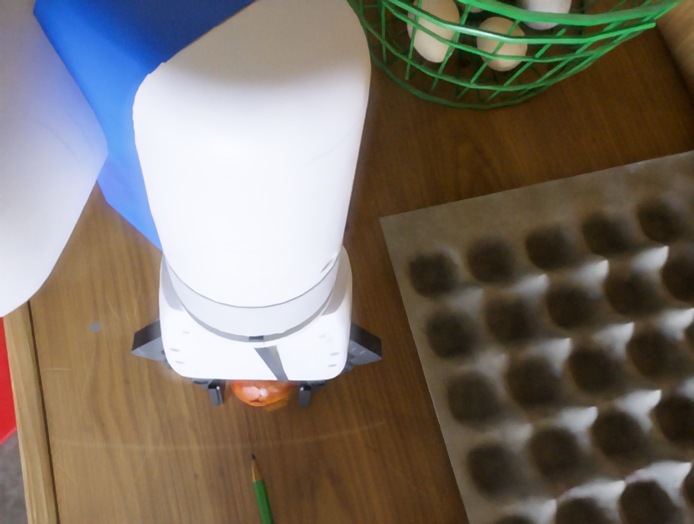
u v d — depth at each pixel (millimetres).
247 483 437
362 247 496
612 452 461
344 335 313
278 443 446
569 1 532
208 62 159
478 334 461
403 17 424
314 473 443
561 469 451
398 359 472
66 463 431
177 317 287
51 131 167
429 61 552
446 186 518
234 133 157
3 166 154
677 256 496
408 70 502
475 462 452
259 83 158
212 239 198
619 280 499
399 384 466
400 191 513
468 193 518
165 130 160
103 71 163
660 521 446
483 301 454
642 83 565
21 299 174
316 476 442
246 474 439
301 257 217
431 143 529
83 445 435
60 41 167
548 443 461
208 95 156
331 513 436
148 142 168
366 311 480
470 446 435
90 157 184
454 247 477
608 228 511
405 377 468
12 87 159
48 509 422
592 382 476
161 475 434
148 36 160
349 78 168
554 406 451
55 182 168
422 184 517
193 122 157
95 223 481
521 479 436
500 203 491
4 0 165
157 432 441
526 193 499
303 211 191
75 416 440
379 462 449
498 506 426
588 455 443
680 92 565
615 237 508
